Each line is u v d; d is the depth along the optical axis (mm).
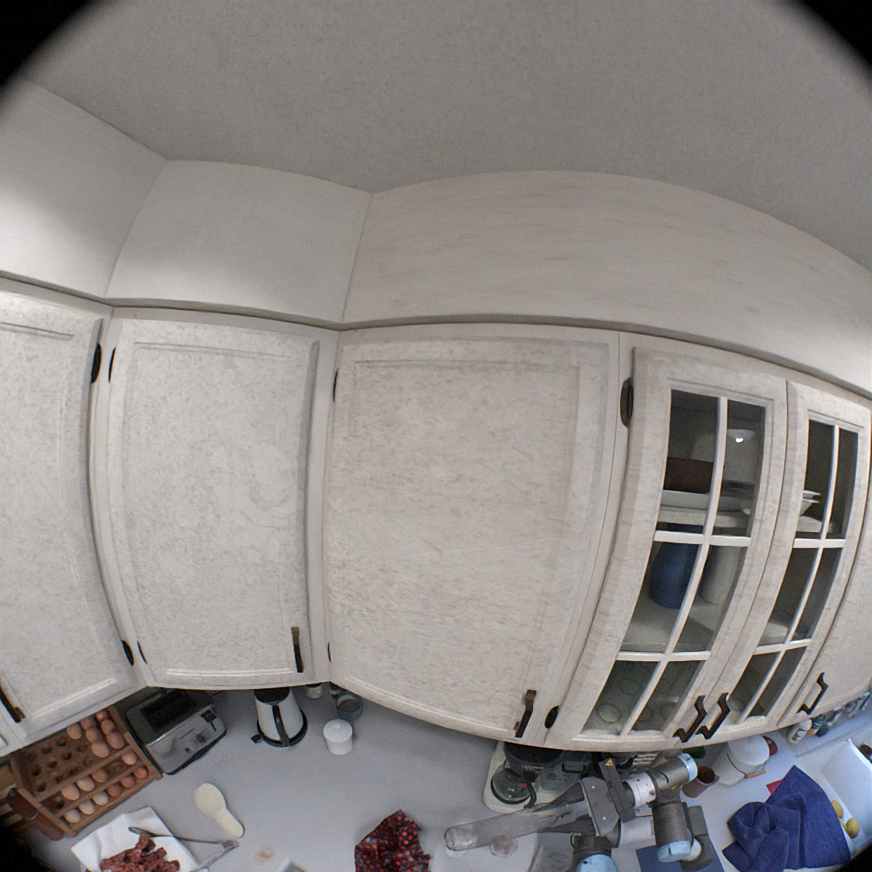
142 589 285
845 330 157
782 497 235
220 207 275
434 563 388
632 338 315
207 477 349
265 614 404
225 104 141
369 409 413
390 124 246
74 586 187
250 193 294
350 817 352
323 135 252
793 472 223
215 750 411
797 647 195
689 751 430
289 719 566
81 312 180
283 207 329
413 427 392
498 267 340
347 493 424
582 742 311
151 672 276
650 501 296
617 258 292
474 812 406
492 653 364
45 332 130
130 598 268
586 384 318
